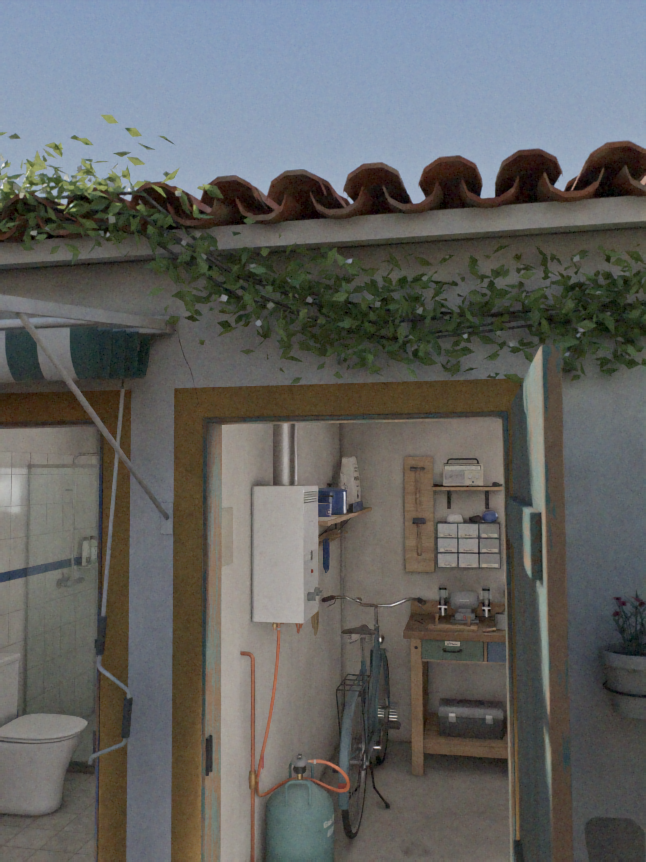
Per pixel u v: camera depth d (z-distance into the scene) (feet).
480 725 15.174
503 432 7.357
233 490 9.885
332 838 10.609
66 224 7.258
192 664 7.770
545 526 3.853
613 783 6.902
